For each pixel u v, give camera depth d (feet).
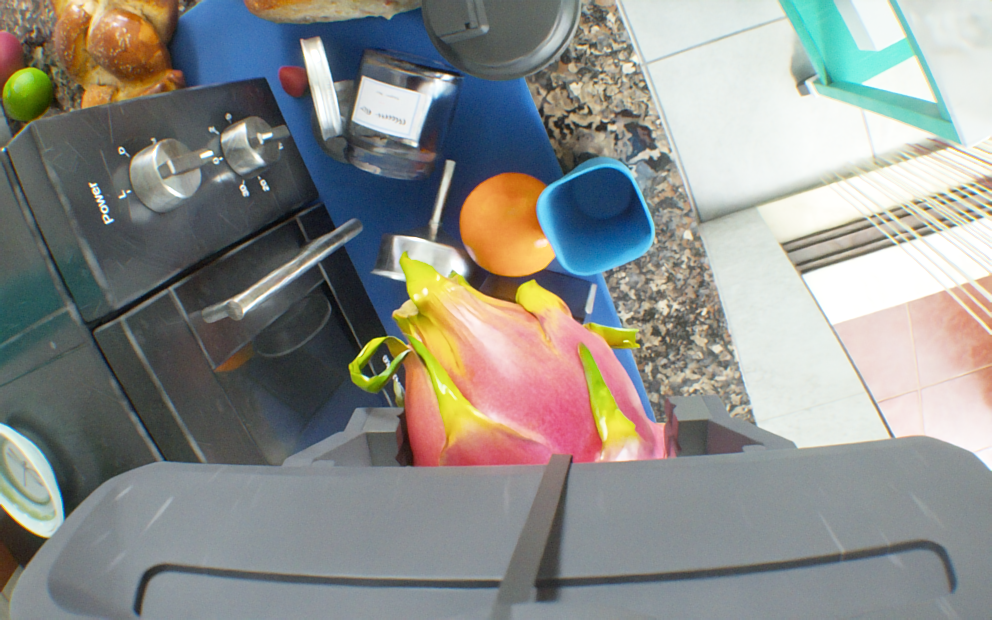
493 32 1.083
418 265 0.622
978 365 4.383
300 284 1.508
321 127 1.539
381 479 0.440
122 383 1.051
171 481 0.440
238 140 1.346
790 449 0.440
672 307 1.680
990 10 1.610
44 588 0.287
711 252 3.868
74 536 0.348
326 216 1.700
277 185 1.529
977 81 1.715
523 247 1.448
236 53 1.656
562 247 1.390
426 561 0.357
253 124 1.377
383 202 1.736
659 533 0.366
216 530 0.386
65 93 1.831
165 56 1.562
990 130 1.761
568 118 1.552
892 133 3.943
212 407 1.136
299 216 1.583
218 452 1.114
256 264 1.376
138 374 1.032
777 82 4.014
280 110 1.628
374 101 1.380
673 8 3.984
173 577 0.352
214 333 1.198
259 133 1.331
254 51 1.644
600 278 1.682
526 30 1.074
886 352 4.535
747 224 4.073
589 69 1.495
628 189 1.579
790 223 4.262
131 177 1.083
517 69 1.137
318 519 0.398
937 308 4.311
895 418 4.716
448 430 0.535
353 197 1.749
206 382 1.141
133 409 1.077
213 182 1.311
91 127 1.019
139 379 1.036
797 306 2.781
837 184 3.771
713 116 4.202
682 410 0.568
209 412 1.125
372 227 1.771
